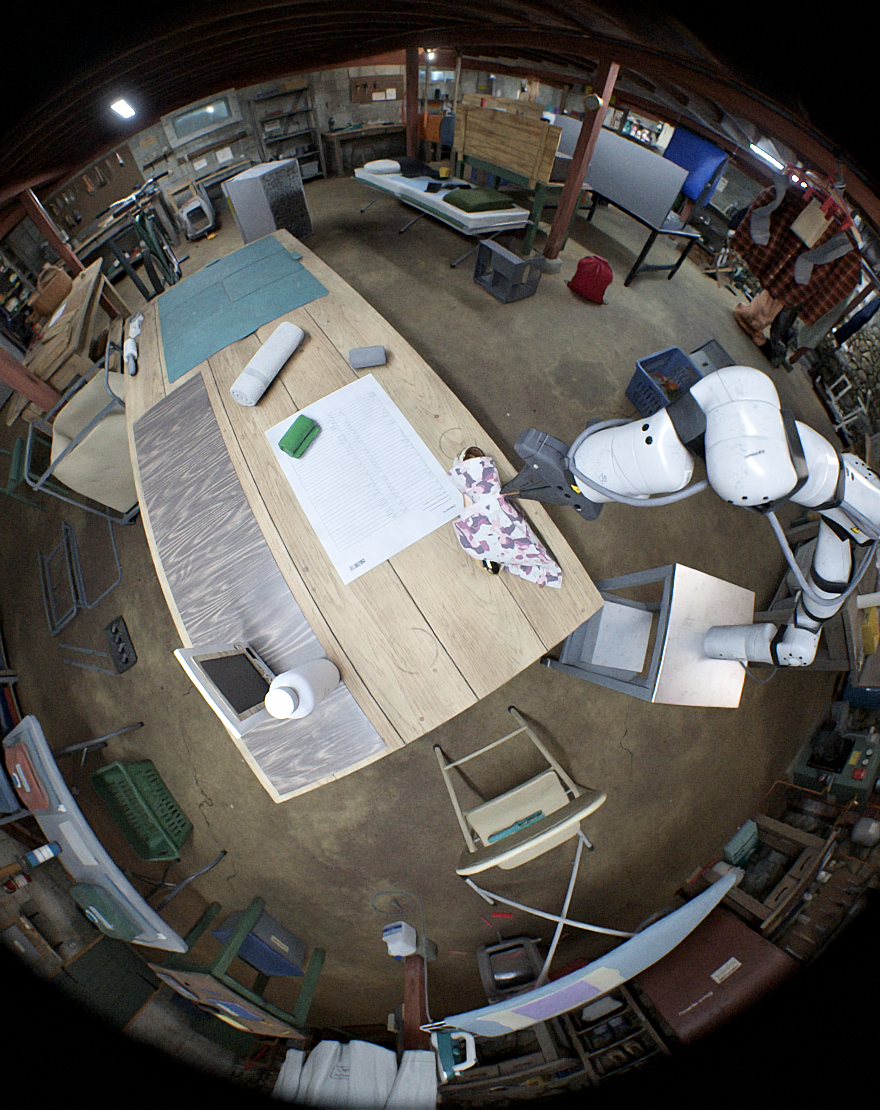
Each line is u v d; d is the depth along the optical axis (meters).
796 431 0.121
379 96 1.708
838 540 0.203
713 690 0.591
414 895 1.034
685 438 0.191
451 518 0.660
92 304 1.170
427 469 0.684
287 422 0.713
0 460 1.670
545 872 1.058
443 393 0.733
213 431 0.708
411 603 0.620
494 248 1.577
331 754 0.543
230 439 0.704
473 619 0.613
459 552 0.644
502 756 1.254
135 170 1.182
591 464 0.283
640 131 1.653
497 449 0.698
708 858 0.933
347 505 0.664
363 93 1.595
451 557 0.641
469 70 1.375
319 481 0.677
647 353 1.838
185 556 0.633
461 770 1.239
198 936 0.570
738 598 0.650
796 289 0.578
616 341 1.846
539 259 1.565
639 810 1.131
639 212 1.372
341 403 0.724
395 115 2.128
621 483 0.262
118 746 1.167
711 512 1.544
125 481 1.222
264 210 1.584
